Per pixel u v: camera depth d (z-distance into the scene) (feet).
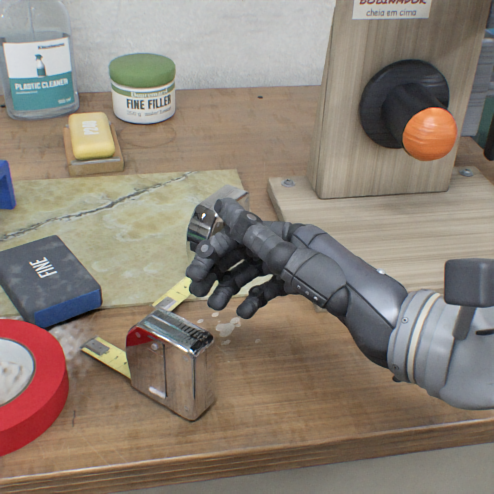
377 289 1.402
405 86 2.197
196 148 2.885
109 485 1.610
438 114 2.045
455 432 1.747
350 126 2.319
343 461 1.726
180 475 1.640
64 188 2.552
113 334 1.940
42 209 2.429
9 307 1.996
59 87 2.994
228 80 3.507
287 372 1.848
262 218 2.466
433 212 2.436
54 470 1.565
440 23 2.170
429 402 1.783
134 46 3.320
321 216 2.382
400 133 2.110
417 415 1.745
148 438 1.650
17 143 2.852
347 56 2.174
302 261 1.446
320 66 3.557
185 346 1.566
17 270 2.003
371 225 2.349
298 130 3.069
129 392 1.766
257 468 1.680
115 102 3.043
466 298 1.064
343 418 1.727
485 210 2.462
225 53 3.424
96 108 3.166
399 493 2.032
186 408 1.670
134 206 2.471
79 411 1.708
